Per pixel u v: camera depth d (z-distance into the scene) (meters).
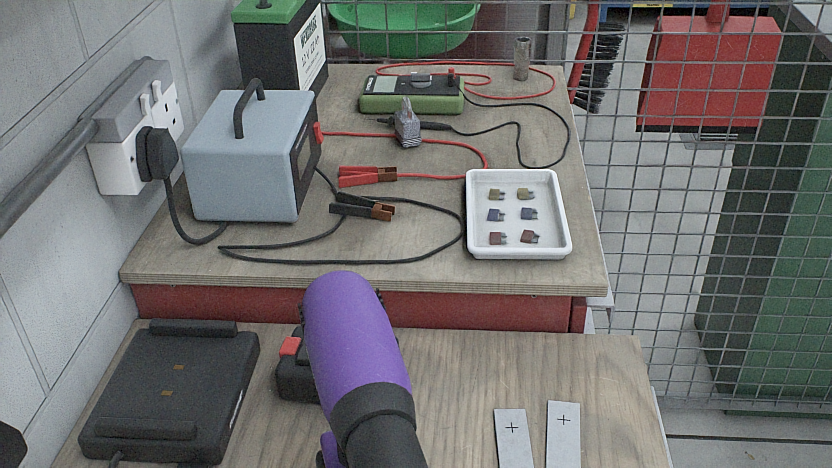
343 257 0.807
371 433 0.438
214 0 1.078
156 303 0.840
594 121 3.071
